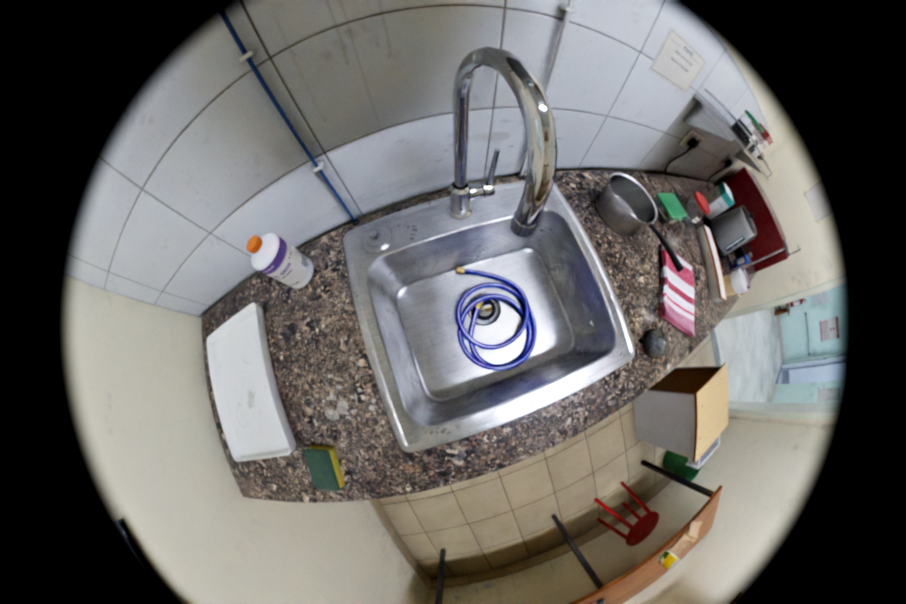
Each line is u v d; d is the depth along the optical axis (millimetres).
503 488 1123
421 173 395
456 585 884
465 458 373
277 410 359
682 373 955
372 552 740
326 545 530
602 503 982
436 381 563
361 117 224
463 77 142
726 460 631
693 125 195
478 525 1077
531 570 872
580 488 1099
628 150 396
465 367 568
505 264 609
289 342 412
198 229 215
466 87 161
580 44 116
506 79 95
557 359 553
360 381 398
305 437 379
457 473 368
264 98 111
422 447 374
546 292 596
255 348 407
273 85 102
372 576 598
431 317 589
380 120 243
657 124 268
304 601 220
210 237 253
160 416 189
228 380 394
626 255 434
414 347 577
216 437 367
